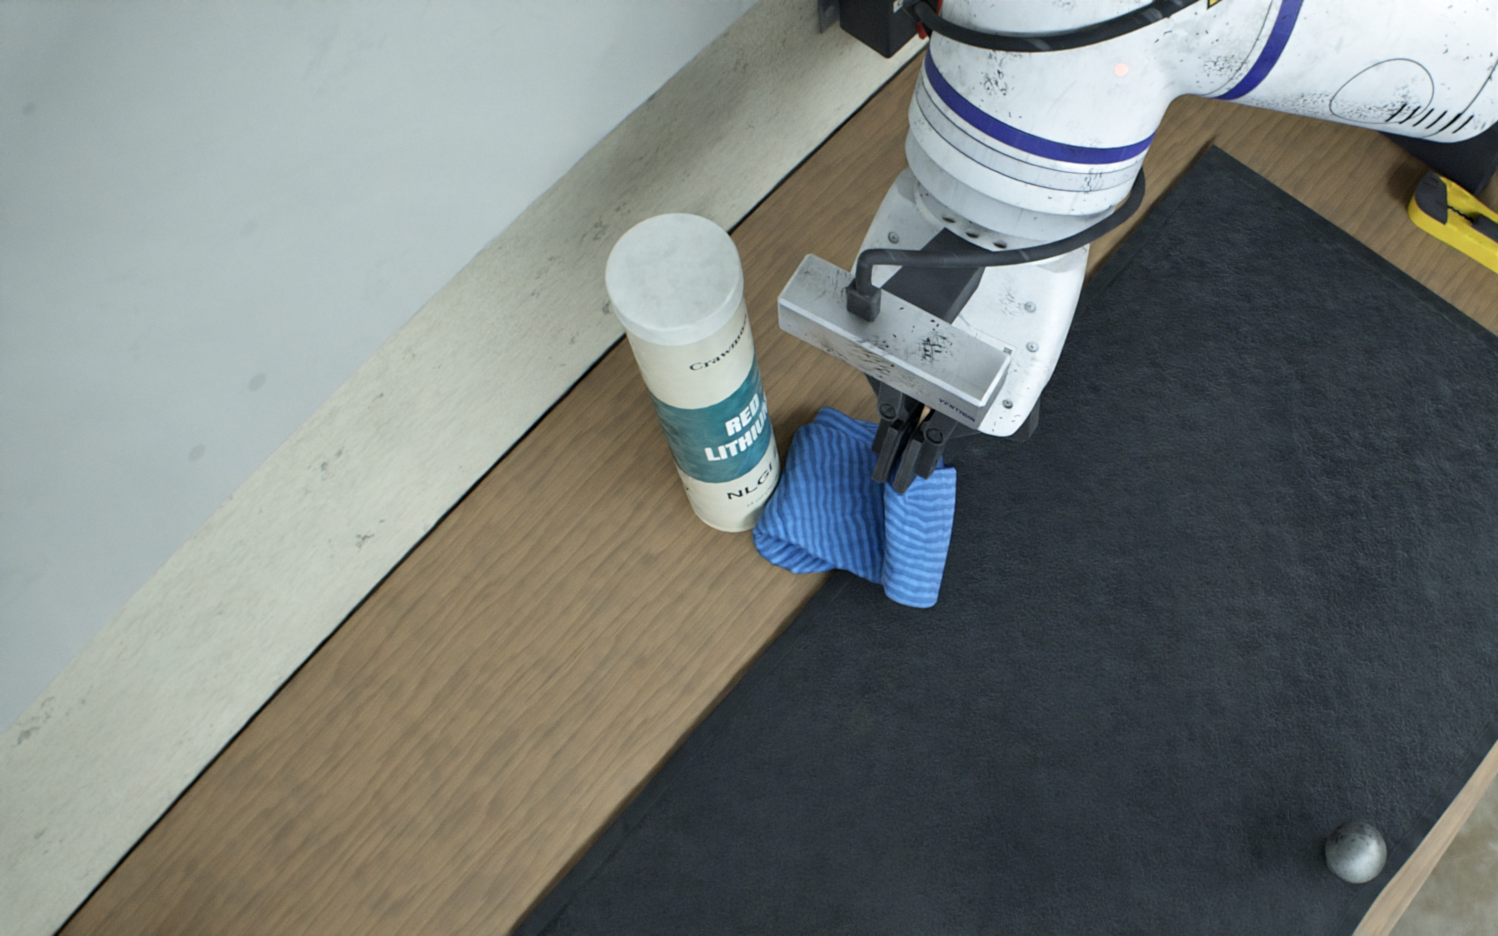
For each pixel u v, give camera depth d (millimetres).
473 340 753
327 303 605
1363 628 833
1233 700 814
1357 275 914
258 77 494
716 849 770
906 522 774
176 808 763
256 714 792
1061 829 784
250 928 743
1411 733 812
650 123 763
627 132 750
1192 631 827
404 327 695
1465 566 849
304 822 765
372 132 563
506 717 793
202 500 612
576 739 791
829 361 878
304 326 601
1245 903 775
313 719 785
